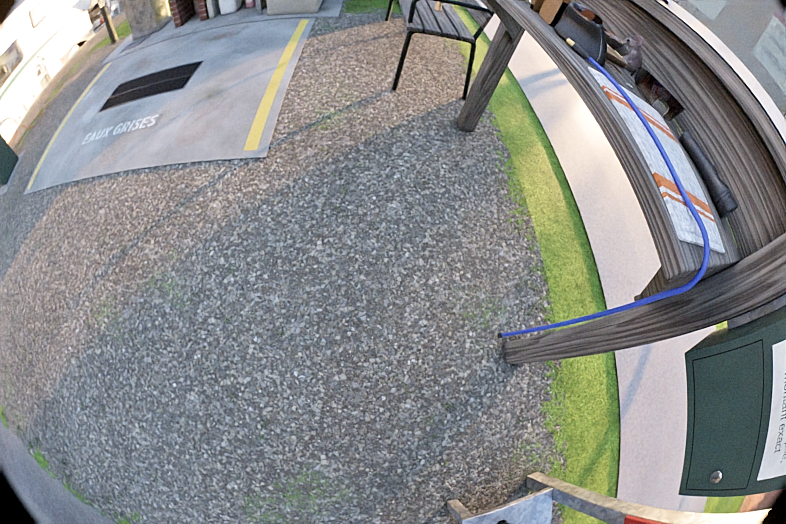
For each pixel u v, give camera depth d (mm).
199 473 617
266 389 820
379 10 2126
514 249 1215
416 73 1661
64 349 594
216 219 1028
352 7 2092
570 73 291
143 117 1179
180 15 1625
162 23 1685
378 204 1185
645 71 298
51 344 562
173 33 1663
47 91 1172
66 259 755
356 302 1004
